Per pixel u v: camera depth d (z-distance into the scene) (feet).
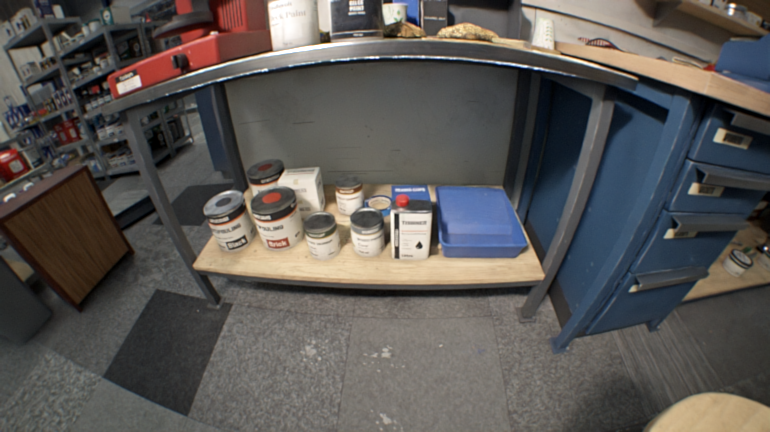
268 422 2.108
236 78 3.057
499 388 2.367
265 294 3.463
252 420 2.100
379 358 2.763
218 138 5.517
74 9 13.682
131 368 2.284
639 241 1.657
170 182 6.418
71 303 2.638
